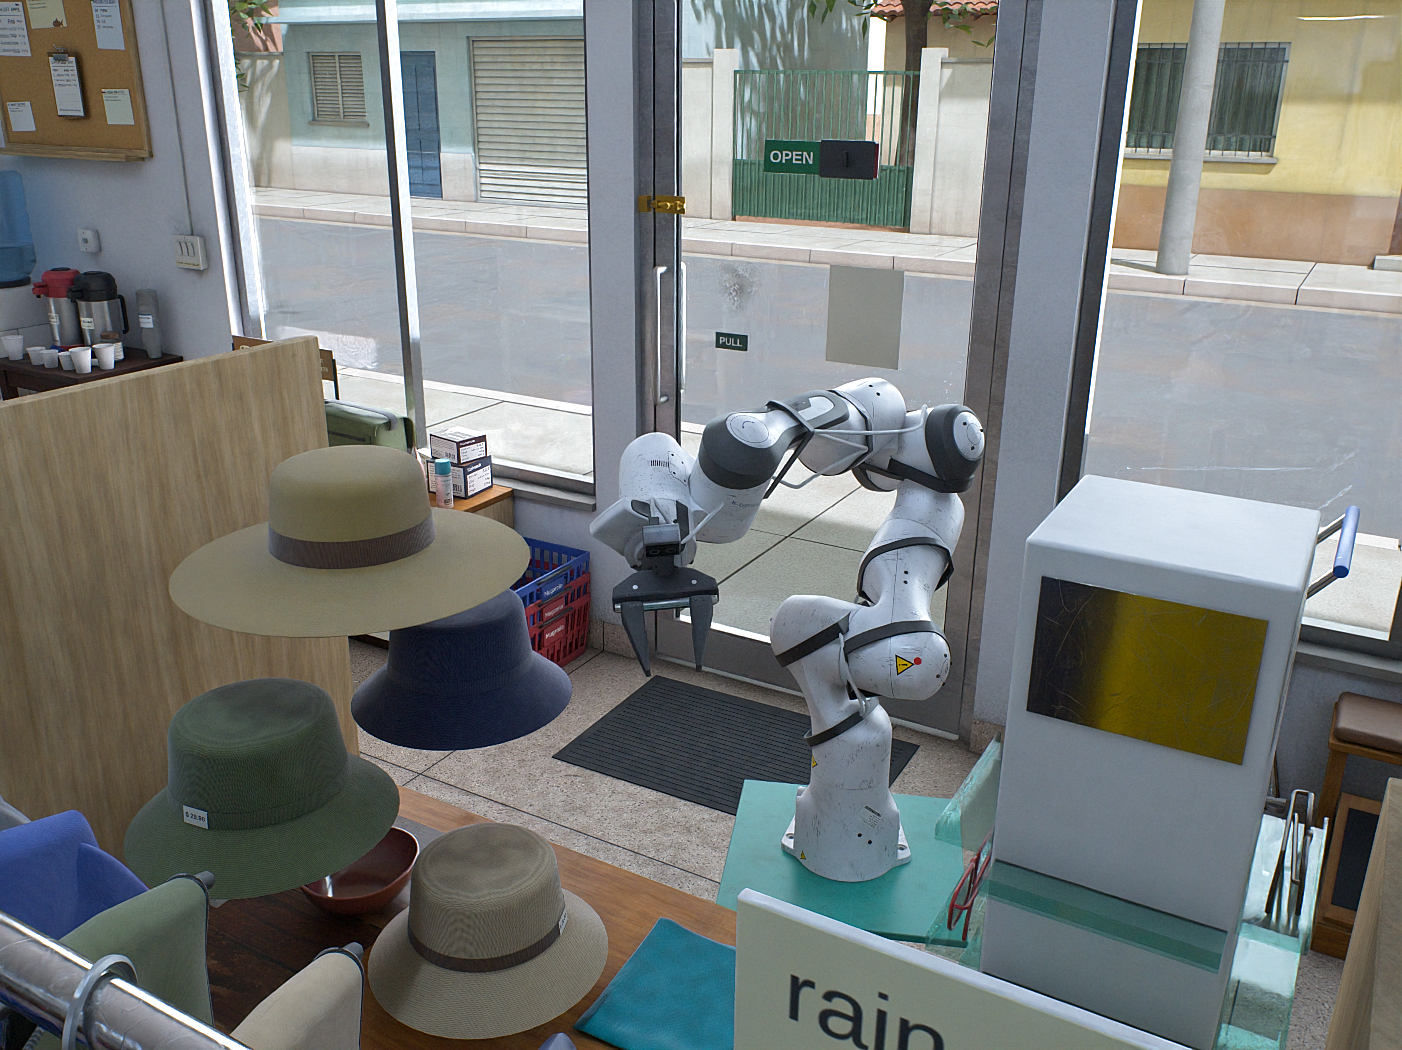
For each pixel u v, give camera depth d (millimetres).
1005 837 945
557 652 3906
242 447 1540
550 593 3651
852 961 234
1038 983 969
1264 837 2931
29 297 4620
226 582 1245
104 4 4211
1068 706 884
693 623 1365
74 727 1402
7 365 4410
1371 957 895
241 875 1158
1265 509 927
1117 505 932
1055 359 2932
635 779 3201
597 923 1441
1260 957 2574
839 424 1578
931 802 1887
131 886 804
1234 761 833
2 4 4482
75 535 1360
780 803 1880
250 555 1295
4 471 1275
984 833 2991
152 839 1198
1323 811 2708
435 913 1303
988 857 1075
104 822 1461
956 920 1046
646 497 1452
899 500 1760
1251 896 2632
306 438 1630
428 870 1341
